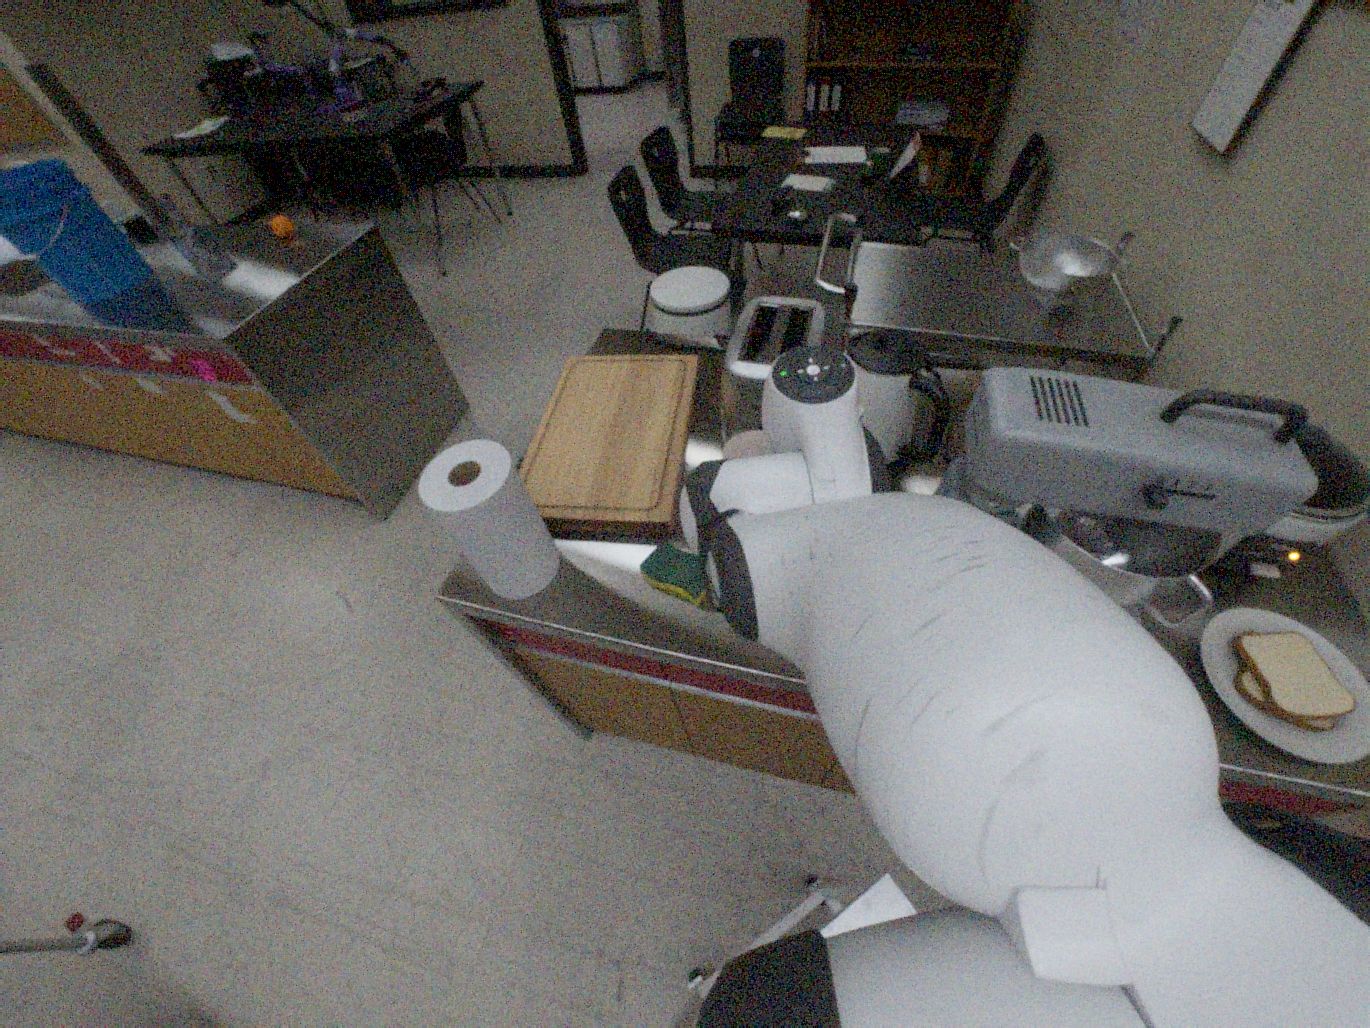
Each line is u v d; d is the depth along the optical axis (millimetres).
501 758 1526
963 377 1068
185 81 3833
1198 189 1198
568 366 1109
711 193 2872
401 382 2098
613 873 1327
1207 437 494
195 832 1433
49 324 1598
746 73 3467
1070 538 753
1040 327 1250
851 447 424
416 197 3803
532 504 753
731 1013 121
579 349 2782
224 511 2242
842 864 1304
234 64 3721
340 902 1312
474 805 1448
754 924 1239
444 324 3063
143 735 1623
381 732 1592
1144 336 1203
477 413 2519
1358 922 102
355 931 1270
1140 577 558
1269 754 598
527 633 915
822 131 2591
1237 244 1048
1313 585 728
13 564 2139
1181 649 688
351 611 1875
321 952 1244
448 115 3545
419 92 3107
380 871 1354
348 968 1222
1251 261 1003
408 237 3936
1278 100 971
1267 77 972
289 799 1480
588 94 6315
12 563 2144
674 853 1347
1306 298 862
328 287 1706
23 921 1307
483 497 646
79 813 1479
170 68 3725
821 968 125
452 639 1780
